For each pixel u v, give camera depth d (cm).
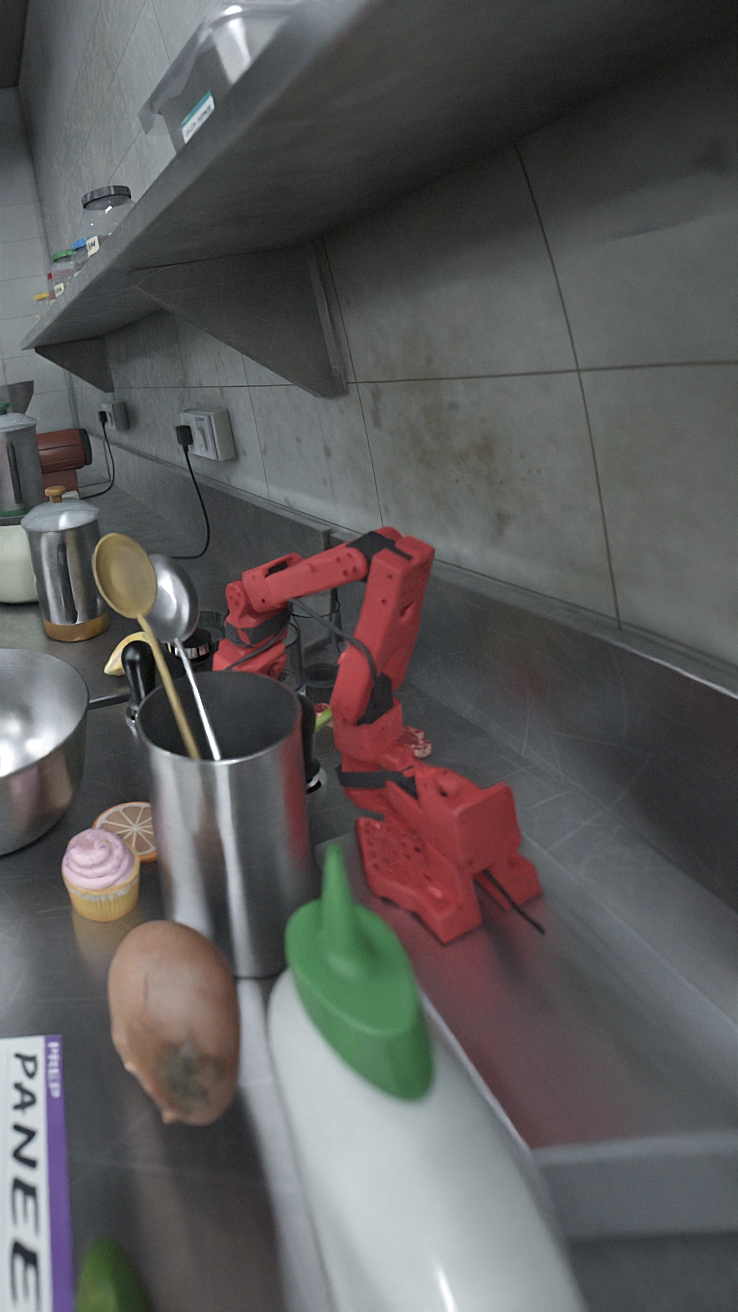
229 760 28.9
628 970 23.0
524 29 20.7
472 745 39.6
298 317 69.6
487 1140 13.7
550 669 34.4
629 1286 18.5
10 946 31.1
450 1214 12.8
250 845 27.8
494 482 44.0
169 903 30.4
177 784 30.3
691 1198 19.3
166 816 30.9
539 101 29.7
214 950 24.2
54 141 232.7
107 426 190.8
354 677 33.8
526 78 26.1
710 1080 20.7
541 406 38.5
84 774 50.9
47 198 272.4
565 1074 20.6
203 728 36.6
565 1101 20.1
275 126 29.6
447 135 34.6
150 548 121.8
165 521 140.7
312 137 32.1
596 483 33.4
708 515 25.8
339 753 44.8
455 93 27.5
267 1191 19.7
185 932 25.0
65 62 190.2
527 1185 13.6
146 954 24.0
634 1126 19.8
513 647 38.2
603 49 22.8
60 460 159.9
